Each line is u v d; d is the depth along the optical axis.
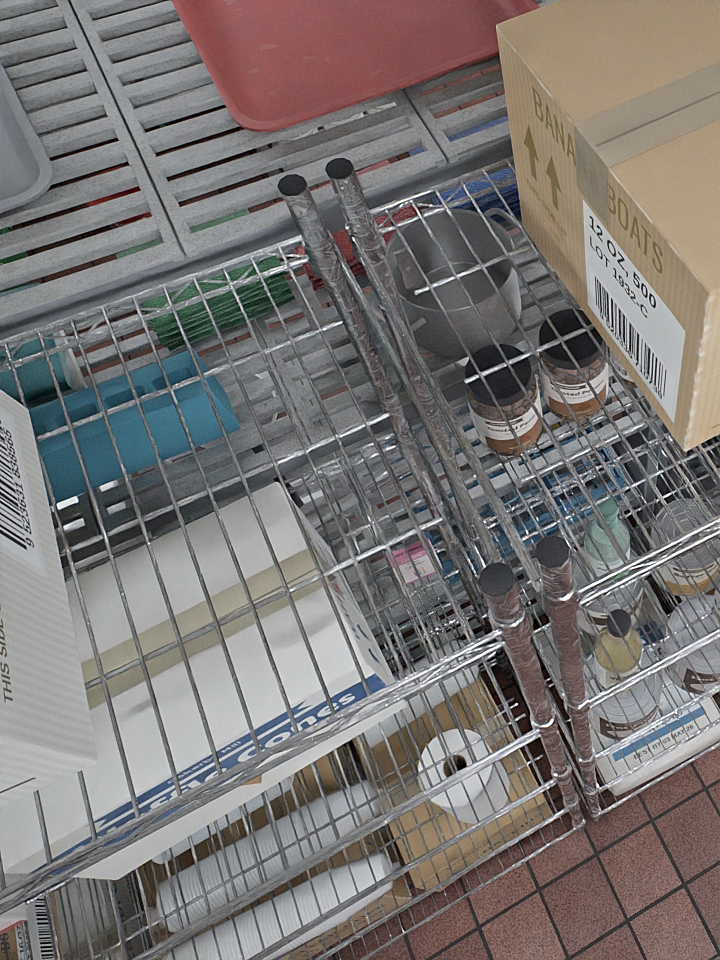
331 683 0.861
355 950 2.137
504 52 0.688
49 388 1.233
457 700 1.970
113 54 1.021
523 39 0.670
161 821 0.646
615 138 0.620
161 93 0.996
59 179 0.937
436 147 0.952
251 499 0.733
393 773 1.900
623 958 2.122
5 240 0.890
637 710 1.650
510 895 2.184
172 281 0.841
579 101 0.639
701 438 0.743
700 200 0.593
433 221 1.293
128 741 0.837
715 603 1.461
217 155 0.951
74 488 1.186
